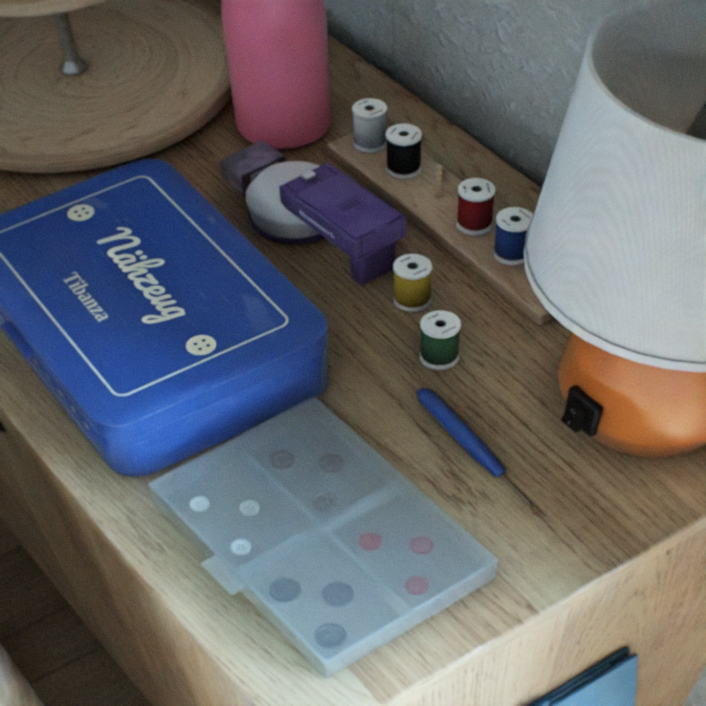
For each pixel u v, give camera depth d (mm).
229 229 920
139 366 846
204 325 866
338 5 1176
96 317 872
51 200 943
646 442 852
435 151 1073
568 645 940
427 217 1007
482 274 979
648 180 644
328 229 948
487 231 995
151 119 1076
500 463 874
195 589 827
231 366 845
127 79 1109
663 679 1226
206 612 816
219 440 891
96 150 1048
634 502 861
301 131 1058
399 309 968
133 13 1169
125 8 1174
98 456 891
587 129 662
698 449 886
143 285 889
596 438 882
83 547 1114
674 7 701
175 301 879
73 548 1184
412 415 909
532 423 903
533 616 811
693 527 855
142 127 1070
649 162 636
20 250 912
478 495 867
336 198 954
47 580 1713
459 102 1111
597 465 880
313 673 789
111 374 842
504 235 950
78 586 1367
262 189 990
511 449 890
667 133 617
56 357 852
